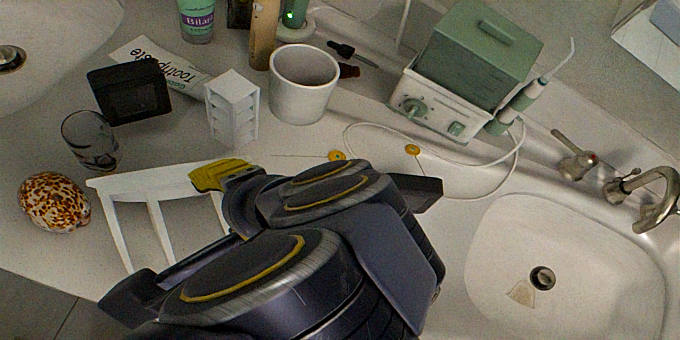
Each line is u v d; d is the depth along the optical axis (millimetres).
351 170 172
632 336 863
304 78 456
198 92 386
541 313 819
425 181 471
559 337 826
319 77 453
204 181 245
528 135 699
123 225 339
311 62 432
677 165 782
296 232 106
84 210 309
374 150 525
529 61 483
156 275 178
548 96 656
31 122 288
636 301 908
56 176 285
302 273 86
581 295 894
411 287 129
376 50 558
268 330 82
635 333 864
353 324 97
